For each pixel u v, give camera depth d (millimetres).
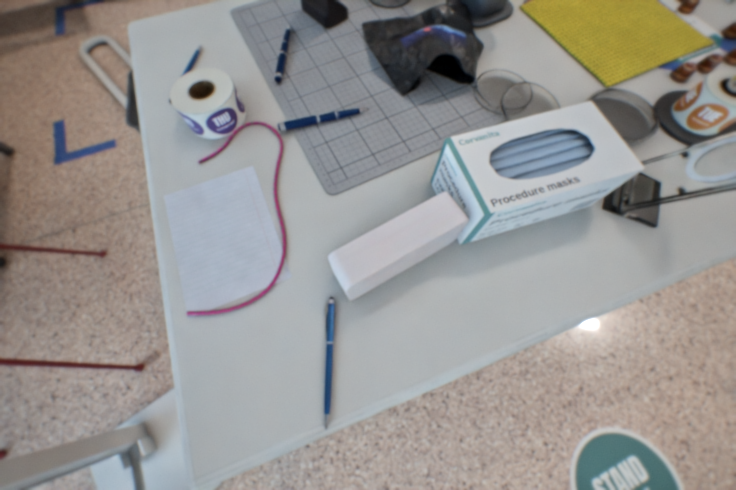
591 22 531
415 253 322
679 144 435
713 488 871
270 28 541
